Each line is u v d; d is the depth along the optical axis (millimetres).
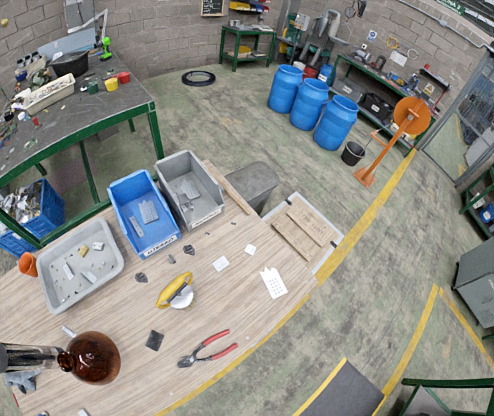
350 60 2725
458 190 2735
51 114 829
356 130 2953
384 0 2108
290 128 2576
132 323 471
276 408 902
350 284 1493
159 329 481
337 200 1992
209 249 654
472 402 732
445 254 1845
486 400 687
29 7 807
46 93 843
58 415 215
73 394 282
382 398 934
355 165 2397
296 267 669
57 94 876
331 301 1392
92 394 307
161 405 352
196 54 3153
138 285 539
